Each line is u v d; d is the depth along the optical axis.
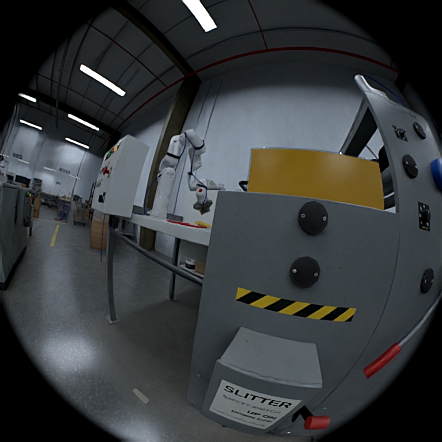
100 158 9.013
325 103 2.002
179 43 2.254
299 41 1.496
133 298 1.243
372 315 0.129
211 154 3.276
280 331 0.231
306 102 2.245
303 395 0.075
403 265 0.106
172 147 0.741
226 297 0.303
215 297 0.315
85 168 7.859
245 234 0.305
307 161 0.277
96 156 8.578
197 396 0.275
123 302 1.093
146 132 5.454
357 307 0.158
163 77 3.914
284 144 2.462
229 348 0.194
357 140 0.362
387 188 0.205
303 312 0.218
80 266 1.302
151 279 1.894
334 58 1.436
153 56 2.654
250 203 0.309
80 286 0.931
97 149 8.467
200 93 4.065
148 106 5.830
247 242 0.300
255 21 1.239
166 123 3.461
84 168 7.767
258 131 2.768
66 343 0.267
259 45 2.176
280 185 0.304
